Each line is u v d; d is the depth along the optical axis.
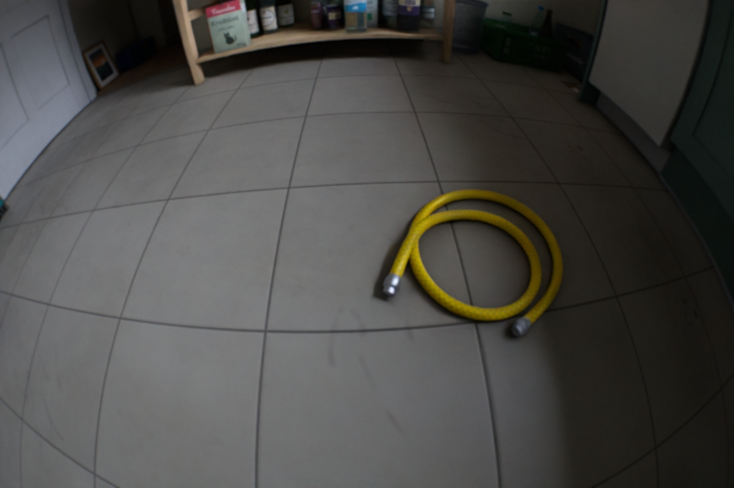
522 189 0.585
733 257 0.334
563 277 0.445
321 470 0.285
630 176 0.633
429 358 0.378
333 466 0.289
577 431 0.281
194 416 0.318
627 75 0.630
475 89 0.914
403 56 1.135
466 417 0.322
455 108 0.811
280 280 0.462
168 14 1.867
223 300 0.438
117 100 1.205
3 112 0.603
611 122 0.852
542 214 0.538
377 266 0.475
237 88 0.985
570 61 1.157
